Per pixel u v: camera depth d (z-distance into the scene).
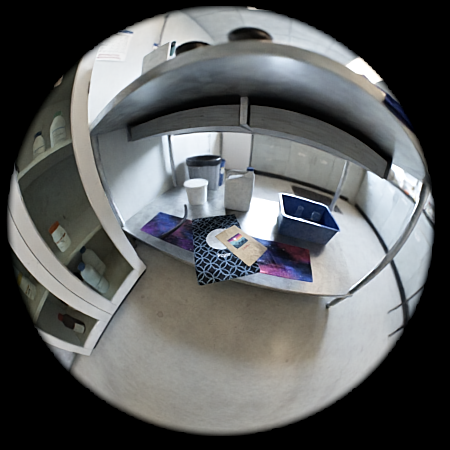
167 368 0.243
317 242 0.582
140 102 0.206
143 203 0.889
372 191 0.946
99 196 0.284
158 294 0.565
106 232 0.341
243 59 0.074
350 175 1.335
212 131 0.758
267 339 0.384
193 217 0.766
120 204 0.675
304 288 0.395
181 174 1.287
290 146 1.619
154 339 0.358
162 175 1.015
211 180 1.213
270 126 0.319
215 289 0.620
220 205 0.880
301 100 0.182
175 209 0.836
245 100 0.272
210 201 0.923
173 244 0.589
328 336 0.292
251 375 0.234
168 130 0.436
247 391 0.155
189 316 0.490
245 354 0.334
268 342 0.370
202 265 0.503
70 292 0.149
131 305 0.475
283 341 0.359
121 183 0.641
